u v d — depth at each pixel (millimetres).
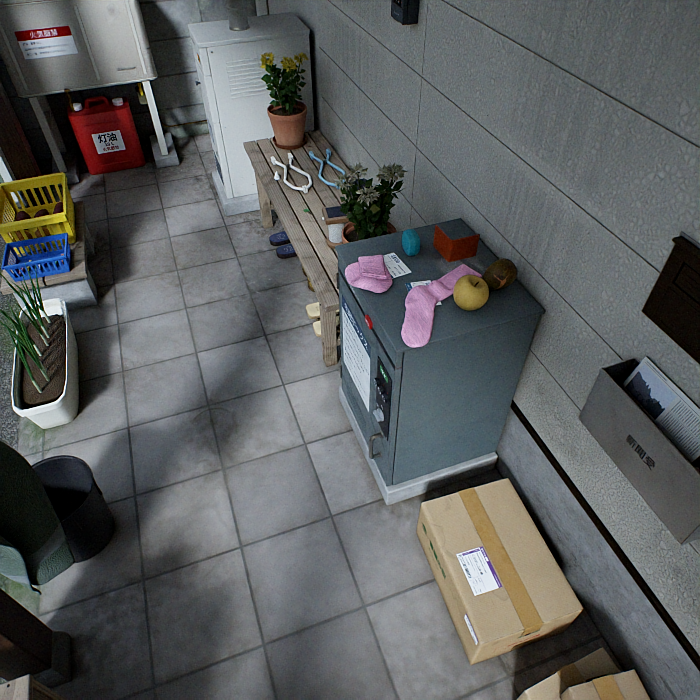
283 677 1476
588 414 1204
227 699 1442
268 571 1674
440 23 1530
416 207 2000
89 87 3032
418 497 1839
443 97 1618
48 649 1417
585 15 1040
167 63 3389
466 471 1842
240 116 2735
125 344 2360
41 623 1417
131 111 3505
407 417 1526
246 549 1723
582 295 1252
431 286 1438
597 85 1055
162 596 1627
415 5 1612
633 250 1078
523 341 1465
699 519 976
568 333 1337
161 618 1584
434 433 1637
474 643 1407
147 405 2127
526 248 1414
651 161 982
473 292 1333
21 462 1014
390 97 1972
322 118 2835
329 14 2349
